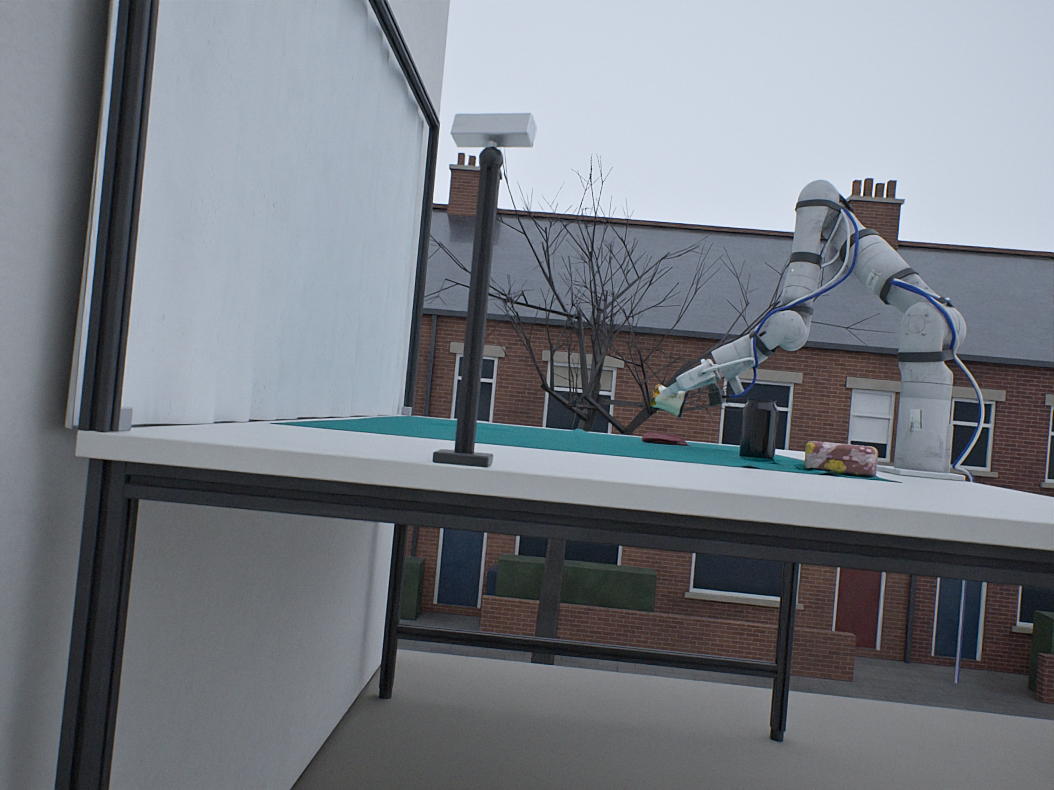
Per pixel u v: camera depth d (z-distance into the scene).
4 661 0.934
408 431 1.604
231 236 1.348
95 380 0.939
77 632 0.939
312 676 2.178
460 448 0.946
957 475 1.668
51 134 0.931
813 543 0.918
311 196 1.708
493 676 3.088
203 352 1.259
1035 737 2.990
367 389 2.356
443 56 3.229
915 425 1.697
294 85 1.575
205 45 1.211
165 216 1.152
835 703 3.146
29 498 0.949
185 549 1.359
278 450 0.924
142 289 1.097
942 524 0.894
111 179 0.937
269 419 1.570
